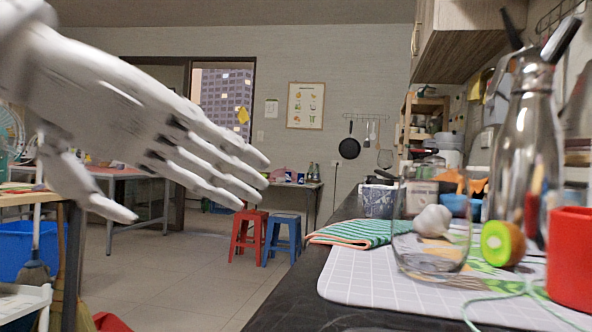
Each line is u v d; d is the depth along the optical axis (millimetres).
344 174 3733
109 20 4064
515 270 394
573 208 371
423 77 2029
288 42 3844
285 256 3429
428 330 247
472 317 267
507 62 498
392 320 259
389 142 3637
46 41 211
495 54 1550
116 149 250
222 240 3896
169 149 260
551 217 314
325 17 3570
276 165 3883
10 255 2125
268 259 3291
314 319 253
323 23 3731
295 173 3593
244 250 3547
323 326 243
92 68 214
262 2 3316
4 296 1279
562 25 509
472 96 1525
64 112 229
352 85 3708
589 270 287
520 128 489
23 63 203
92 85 216
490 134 1550
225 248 3575
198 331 1884
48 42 211
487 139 1570
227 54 3989
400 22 3573
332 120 3754
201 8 3546
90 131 239
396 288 319
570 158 539
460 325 259
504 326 260
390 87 3630
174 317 2024
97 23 4194
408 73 3593
